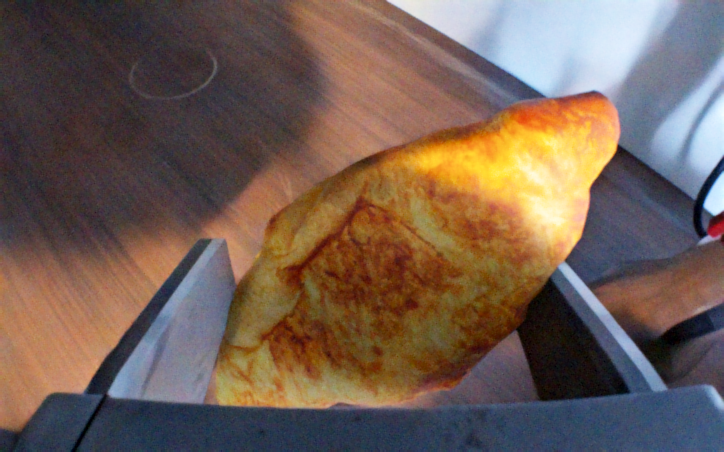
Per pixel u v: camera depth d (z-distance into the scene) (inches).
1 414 5.77
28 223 7.76
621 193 10.25
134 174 8.74
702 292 5.62
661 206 10.21
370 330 3.57
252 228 8.39
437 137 3.32
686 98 9.21
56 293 7.10
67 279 7.28
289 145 9.71
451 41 12.89
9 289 6.97
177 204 8.47
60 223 7.87
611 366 2.53
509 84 12.06
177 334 3.04
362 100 10.86
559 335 3.18
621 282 7.34
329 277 3.57
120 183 8.57
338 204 3.41
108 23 11.53
